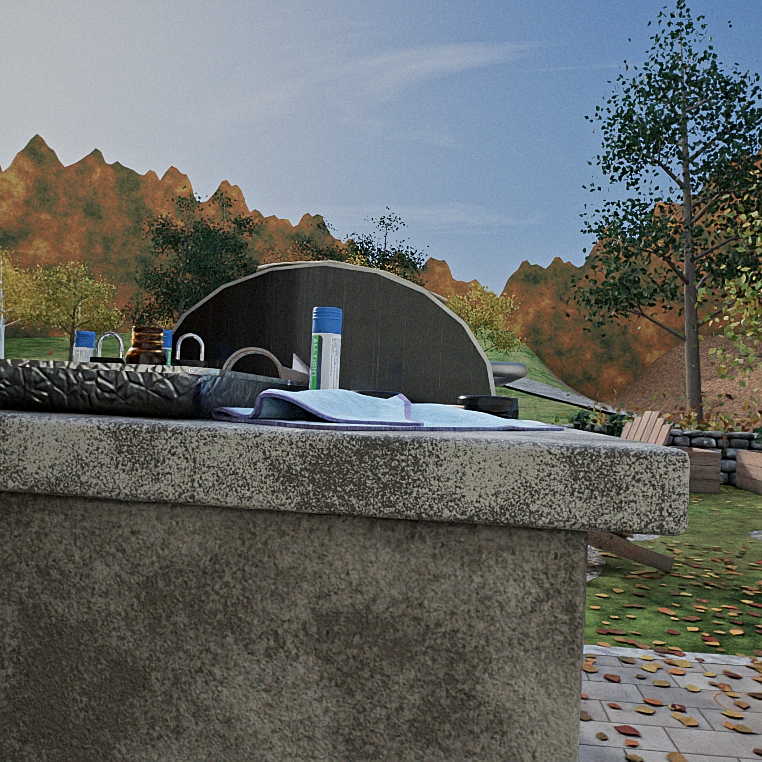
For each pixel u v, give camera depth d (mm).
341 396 445
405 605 327
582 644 321
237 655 336
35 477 330
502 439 317
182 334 960
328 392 442
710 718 1976
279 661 333
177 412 380
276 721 332
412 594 327
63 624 347
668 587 3497
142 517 344
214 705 336
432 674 325
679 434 9034
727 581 3673
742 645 2637
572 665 318
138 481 324
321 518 334
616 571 3808
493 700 321
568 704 317
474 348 913
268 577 336
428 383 918
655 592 3388
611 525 299
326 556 333
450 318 918
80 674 345
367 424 369
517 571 322
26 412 368
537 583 321
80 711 344
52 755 345
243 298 952
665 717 1974
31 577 350
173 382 373
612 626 2818
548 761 317
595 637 2671
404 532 329
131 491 324
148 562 343
